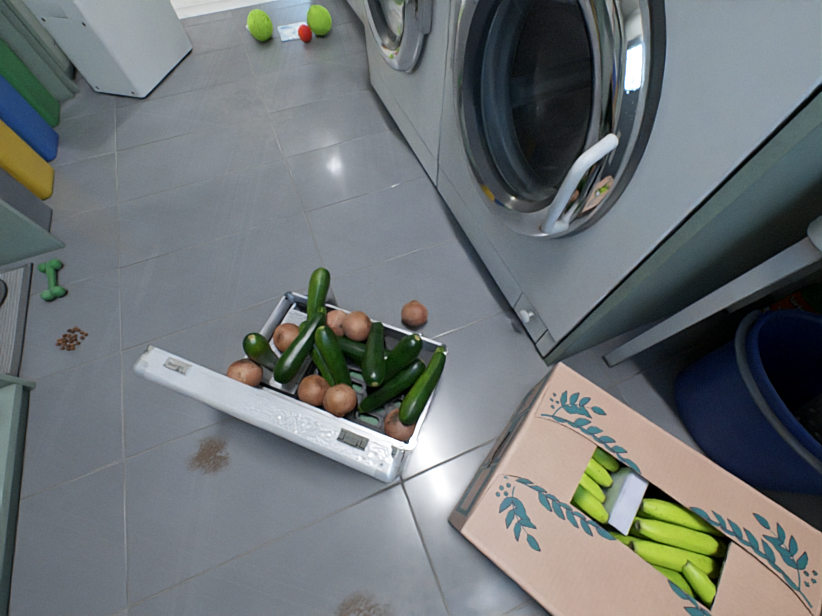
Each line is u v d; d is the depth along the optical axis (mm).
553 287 744
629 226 509
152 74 1476
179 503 768
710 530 581
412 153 1297
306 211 1168
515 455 599
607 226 548
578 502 581
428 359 876
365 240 1107
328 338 754
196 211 1172
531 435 615
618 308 628
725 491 569
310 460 806
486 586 695
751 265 813
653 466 587
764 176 353
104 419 854
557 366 678
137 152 1317
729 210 401
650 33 381
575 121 913
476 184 808
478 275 1041
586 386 658
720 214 401
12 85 1238
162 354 545
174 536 739
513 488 573
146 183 1238
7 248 1038
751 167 354
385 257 1075
